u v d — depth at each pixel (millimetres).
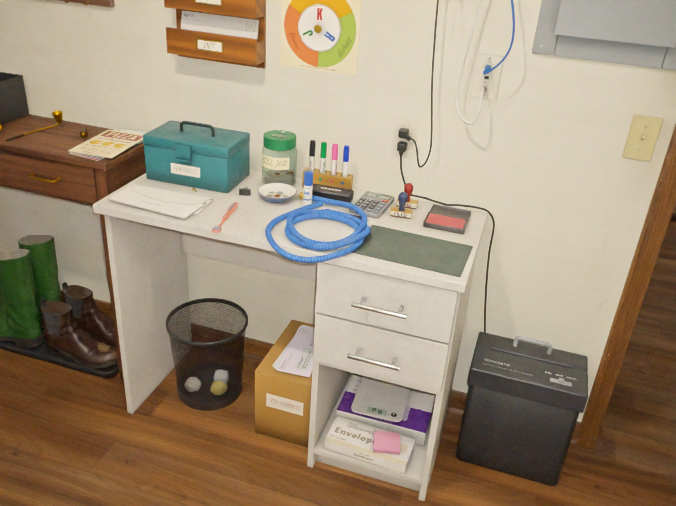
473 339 2089
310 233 1676
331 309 1661
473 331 2076
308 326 2183
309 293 2210
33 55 2135
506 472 1992
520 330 2022
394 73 1794
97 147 1948
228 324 2385
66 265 2508
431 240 1680
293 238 1614
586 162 1740
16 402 2132
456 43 1710
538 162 1779
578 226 1822
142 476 1899
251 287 2276
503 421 1912
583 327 1952
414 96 1805
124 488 1858
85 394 2185
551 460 1920
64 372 2275
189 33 1852
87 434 2029
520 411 1878
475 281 1996
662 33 1520
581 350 1987
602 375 1984
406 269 1544
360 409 1989
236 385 2172
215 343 2003
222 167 1825
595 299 1901
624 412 2280
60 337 2299
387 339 1648
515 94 1720
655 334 2720
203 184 1867
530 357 1925
